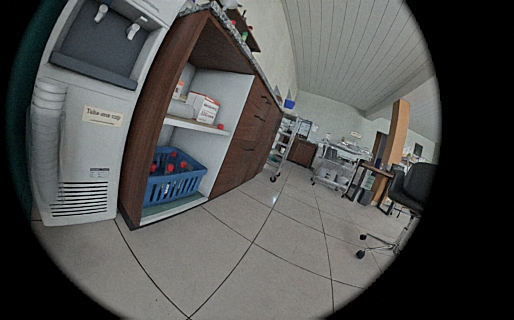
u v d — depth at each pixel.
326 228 0.832
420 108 1.461
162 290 0.229
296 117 1.772
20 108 0.130
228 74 0.805
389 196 0.491
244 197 1.116
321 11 1.541
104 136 0.332
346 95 3.630
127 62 0.409
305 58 3.088
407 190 0.468
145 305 0.156
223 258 0.452
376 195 1.715
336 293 0.227
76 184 0.271
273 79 2.414
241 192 1.196
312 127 4.804
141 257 0.320
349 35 1.631
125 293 0.164
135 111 0.445
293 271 0.407
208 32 0.447
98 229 0.325
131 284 0.203
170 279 0.282
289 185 1.832
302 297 0.252
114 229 0.372
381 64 1.628
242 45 0.502
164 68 0.386
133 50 0.410
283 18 2.027
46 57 0.145
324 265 0.428
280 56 2.395
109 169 0.364
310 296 0.249
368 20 1.105
